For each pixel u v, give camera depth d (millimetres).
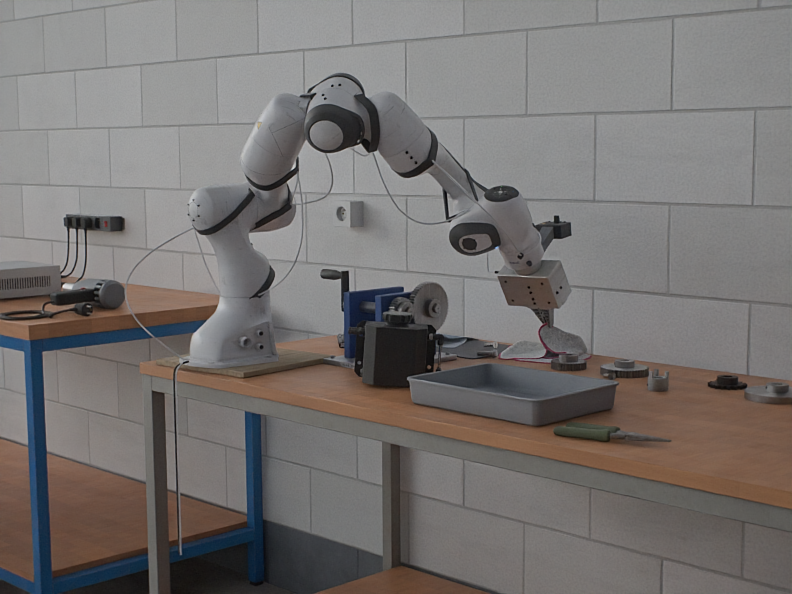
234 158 3846
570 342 2884
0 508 4051
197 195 2728
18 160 4757
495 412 2238
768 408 2328
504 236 2719
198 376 2721
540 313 2868
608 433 2062
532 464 2094
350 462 3609
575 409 2244
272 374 2711
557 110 2978
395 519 3444
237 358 2763
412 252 3356
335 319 3595
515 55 3050
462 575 3341
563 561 3096
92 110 4370
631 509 2939
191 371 2754
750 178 2645
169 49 4025
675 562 2867
